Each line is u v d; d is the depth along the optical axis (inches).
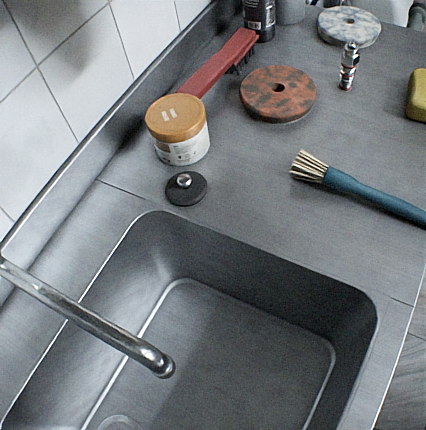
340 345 24.41
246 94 25.96
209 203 22.99
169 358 13.97
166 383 26.07
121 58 23.42
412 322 50.26
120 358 26.86
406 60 27.79
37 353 19.37
